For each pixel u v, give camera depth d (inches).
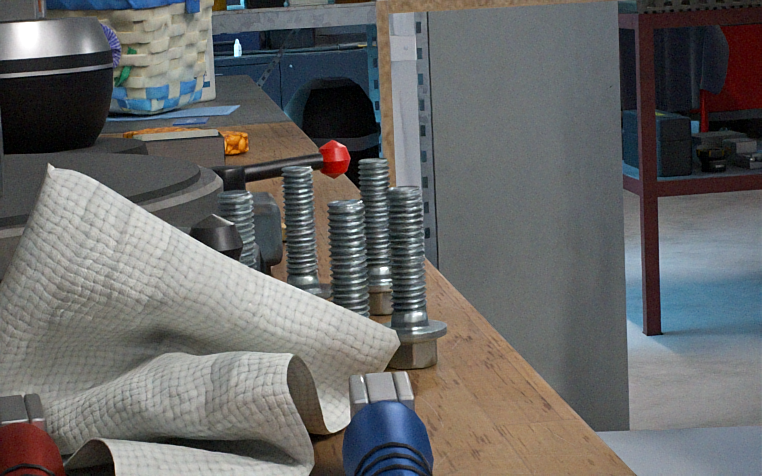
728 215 280.98
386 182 24.84
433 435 18.28
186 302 17.79
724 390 168.37
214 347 18.73
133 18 63.49
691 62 339.03
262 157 48.20
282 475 16.37
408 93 80.41
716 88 335.42
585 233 150.10
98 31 40.10
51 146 39.14
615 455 17.20
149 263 17.64
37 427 16.09
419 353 21.33
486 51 147.17
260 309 17.95
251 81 85.38
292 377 17.42
